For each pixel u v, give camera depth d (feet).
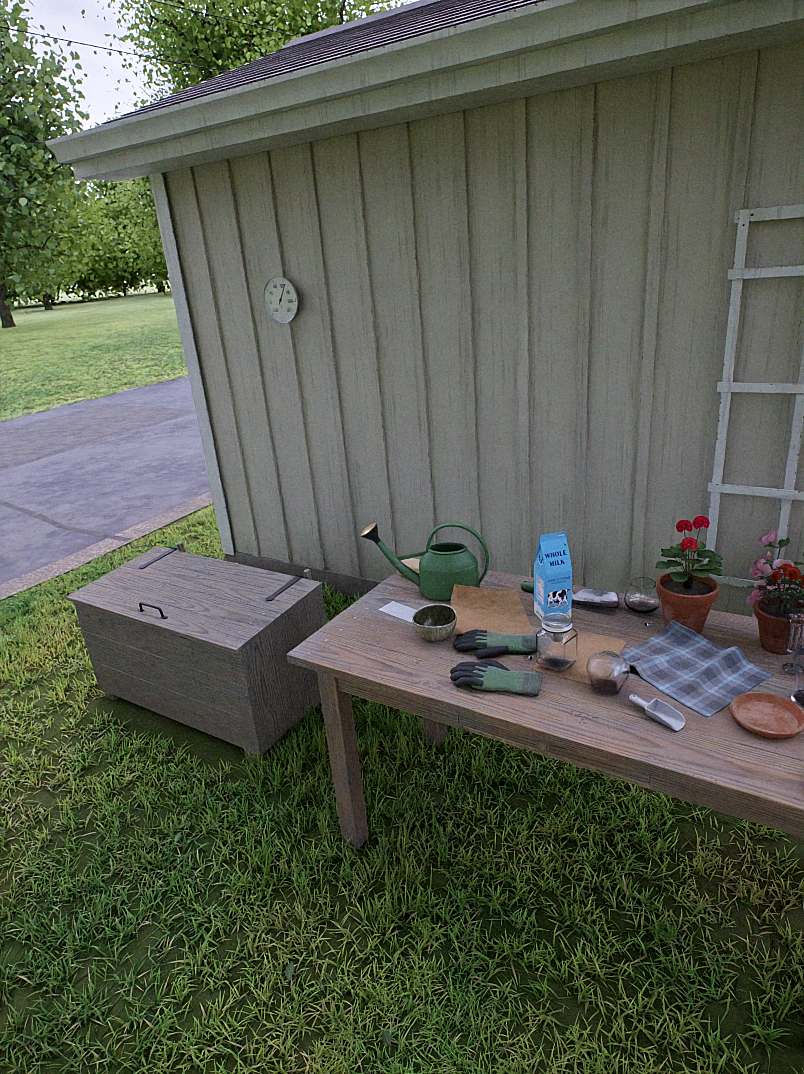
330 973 5.981
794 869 6.600
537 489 9.909
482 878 6.794
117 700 10.200
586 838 7.145
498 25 6.819
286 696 8.860
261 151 10.196
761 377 7.866
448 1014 5.579
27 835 7.752
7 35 93.190
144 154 10.307
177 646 8.688
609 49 6.696
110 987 6.074
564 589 6.380
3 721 9.814
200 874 7.093
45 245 102.761
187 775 8.484
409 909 6.506
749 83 6.914
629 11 6.292
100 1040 5.648
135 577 9.923
